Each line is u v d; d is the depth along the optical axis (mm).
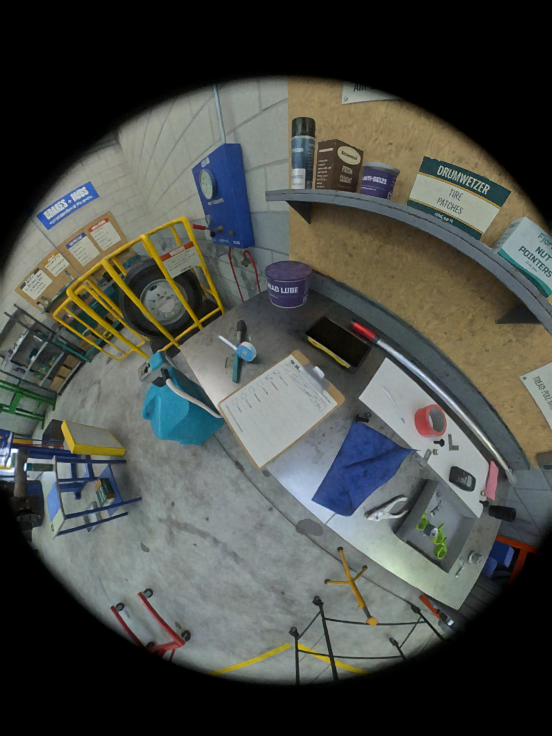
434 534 179
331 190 173
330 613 421
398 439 339
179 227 1070
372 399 391
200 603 434
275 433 359
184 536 764
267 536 821
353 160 128
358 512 265
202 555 699
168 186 565
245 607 466
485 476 230
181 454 1104
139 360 1607
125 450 1069
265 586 592
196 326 1768
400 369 436
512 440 202
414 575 147
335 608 446
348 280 473
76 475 803
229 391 416
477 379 280
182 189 544
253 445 346
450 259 185
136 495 874
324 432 361
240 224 520
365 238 312
